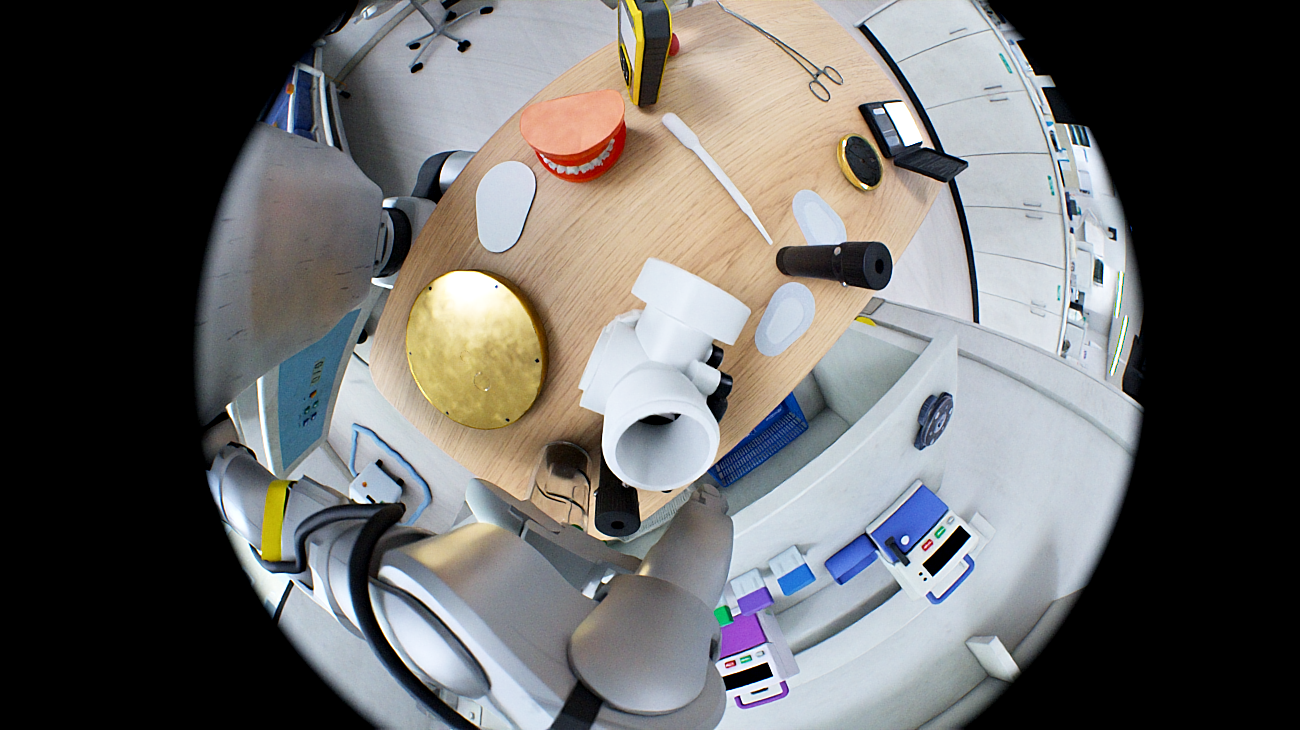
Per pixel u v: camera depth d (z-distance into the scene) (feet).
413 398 0.710
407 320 0.631
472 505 0.347
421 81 1.560
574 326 0.745
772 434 3.053
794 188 0.709
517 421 0.804
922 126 3.003
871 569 1.443
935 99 2.094
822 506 1.010
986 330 1.905
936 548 0.788
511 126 0.519
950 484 1.438
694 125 0.609
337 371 1.356
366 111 1.308
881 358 1.550
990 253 3.380
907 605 0.899
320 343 0.926
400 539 0.173
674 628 0.168
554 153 0.435
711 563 0.314
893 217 0.787
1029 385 1.133
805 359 0.905
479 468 0.837
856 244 0.460
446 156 0.806
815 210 0.734
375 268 0.611
